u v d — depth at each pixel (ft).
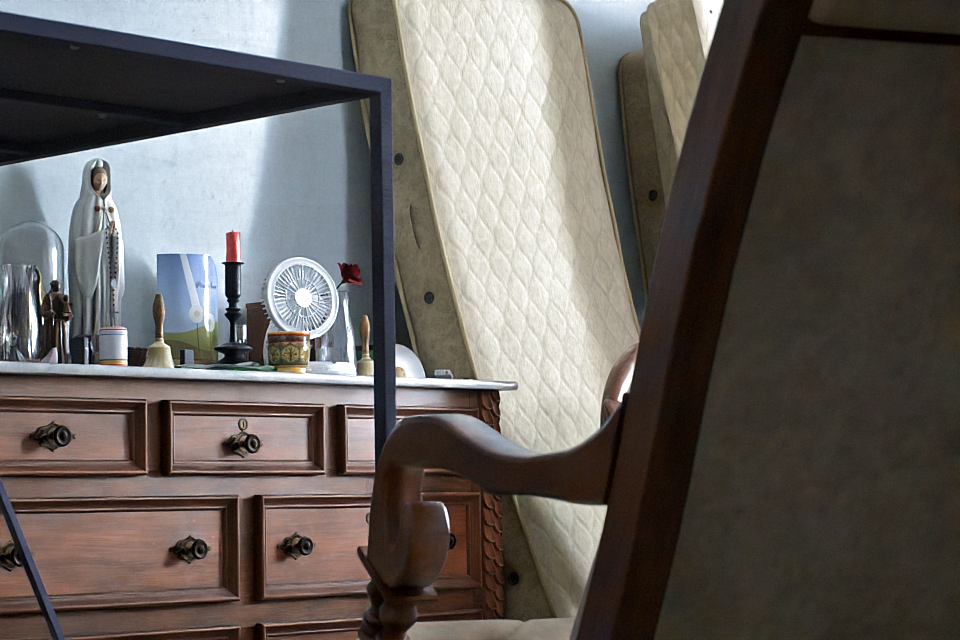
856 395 5.385
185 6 17.544
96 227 16.244
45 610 9.014
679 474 5.258
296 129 18.297
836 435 5.407
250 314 17.603
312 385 15.983
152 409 14.947
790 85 4.942
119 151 16.992
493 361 17.849
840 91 4.993
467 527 16.996
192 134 17.512
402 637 6.840
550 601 17.166
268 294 16.392
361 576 16.195
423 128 18.204
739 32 4.866
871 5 4.820
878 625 5.693
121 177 16.990
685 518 5.343
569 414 18.309
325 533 15.973
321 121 18.501
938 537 5.634
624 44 21.374
